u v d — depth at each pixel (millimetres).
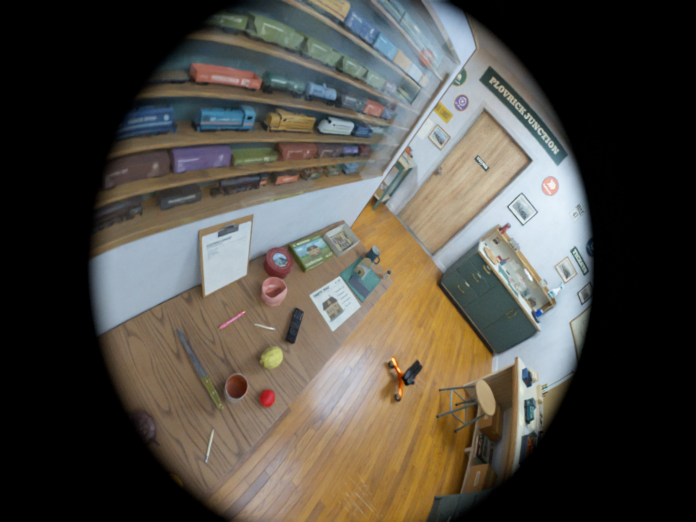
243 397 801
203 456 634
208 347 827
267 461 1296
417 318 2885
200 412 700
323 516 1257
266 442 1355
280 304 1096
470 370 2900
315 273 1326
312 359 1031
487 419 2212
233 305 970
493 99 2760
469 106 2969
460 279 3333
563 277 2868
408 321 2757
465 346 3138
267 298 1017
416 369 2061
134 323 719
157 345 731
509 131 2774
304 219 1294
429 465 1835
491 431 2131
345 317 1266
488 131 3015
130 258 574
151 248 616
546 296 2966
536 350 2698
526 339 3038
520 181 2894
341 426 1664
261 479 1223
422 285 3384
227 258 907
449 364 2733
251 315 990
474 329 3496
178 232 661
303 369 984
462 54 1144
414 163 3616
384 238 3535
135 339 696
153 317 768
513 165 2963
